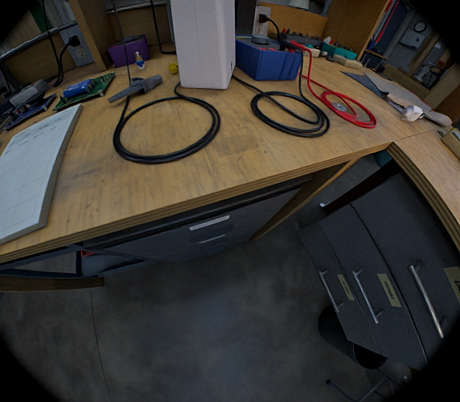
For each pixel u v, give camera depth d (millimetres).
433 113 232
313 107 165
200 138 130
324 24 439
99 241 190
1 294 542
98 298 684
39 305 590
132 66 259
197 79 172
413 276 137
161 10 310
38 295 620
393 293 189
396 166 490
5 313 491
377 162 1323
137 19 308
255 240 910
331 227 336
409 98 286
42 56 258
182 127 138
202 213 220
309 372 520
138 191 101
